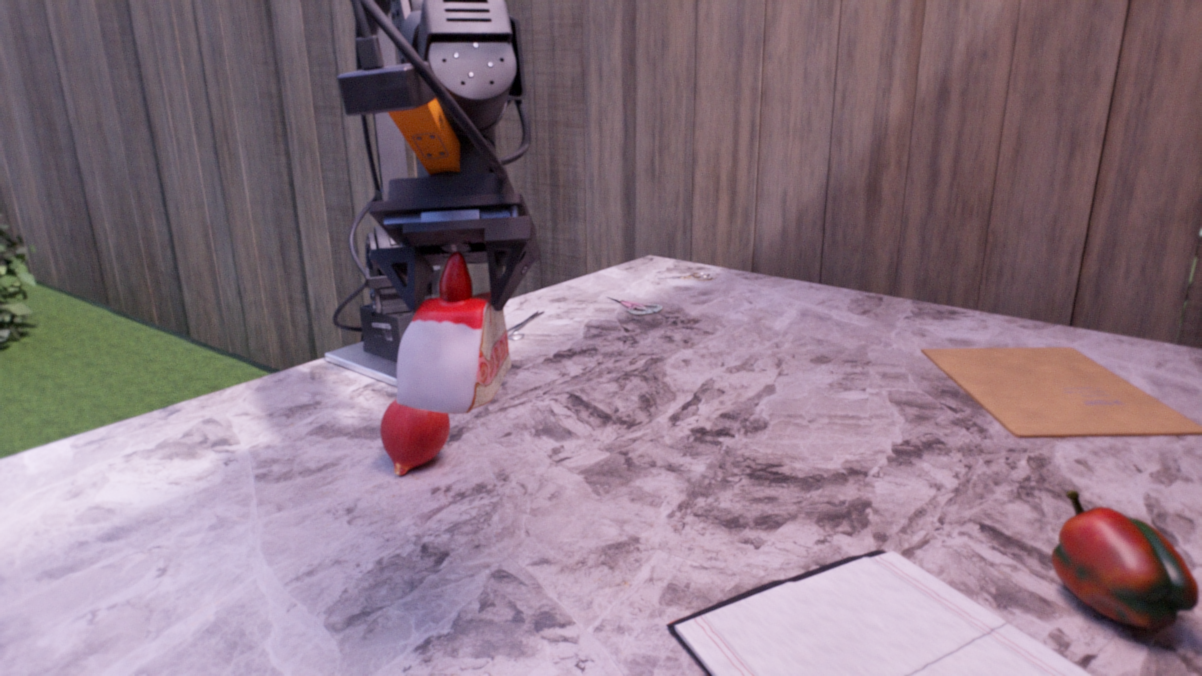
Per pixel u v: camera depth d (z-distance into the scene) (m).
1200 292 1.277
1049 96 1.324
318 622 0.614
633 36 1.771
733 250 1.754
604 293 1.459
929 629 0.588
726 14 1.622
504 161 0.628
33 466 0.854
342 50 2.353
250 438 0.912
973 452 0.866
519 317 1.329
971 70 1.386
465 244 0.578
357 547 0.707
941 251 1.495
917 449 0.874
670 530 0.729
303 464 0.853
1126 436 0.899
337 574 0.670
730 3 1.611
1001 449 0.872
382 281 1.050
